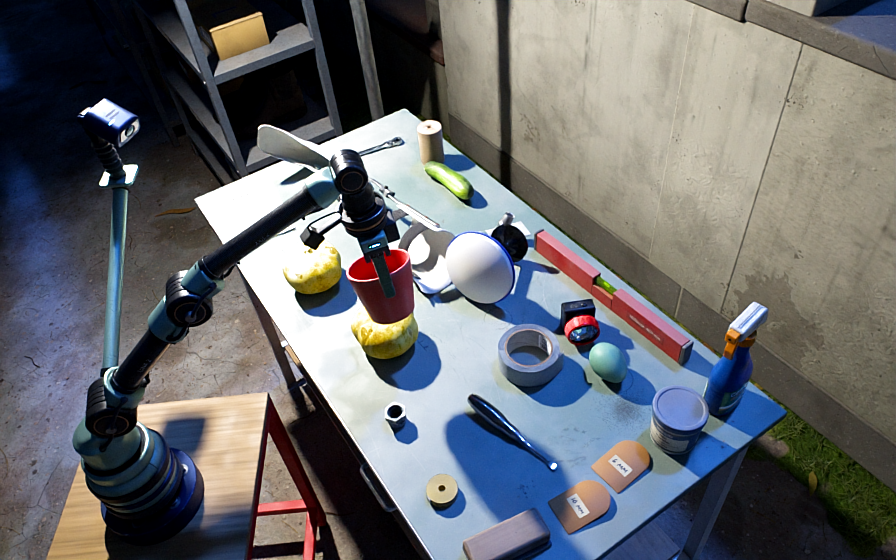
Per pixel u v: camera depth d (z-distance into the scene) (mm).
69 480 2057
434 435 1173
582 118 2201
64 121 3547
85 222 2932
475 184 1641
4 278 2727
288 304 1422
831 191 1546
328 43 3864
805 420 1952
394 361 1292
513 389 1223
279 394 2204
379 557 1806
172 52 3244
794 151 1580
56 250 2819
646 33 1803
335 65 3692
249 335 2393
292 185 1707
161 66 2873
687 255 2063
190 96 2713
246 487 1299
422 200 1618
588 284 1351
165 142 3315
